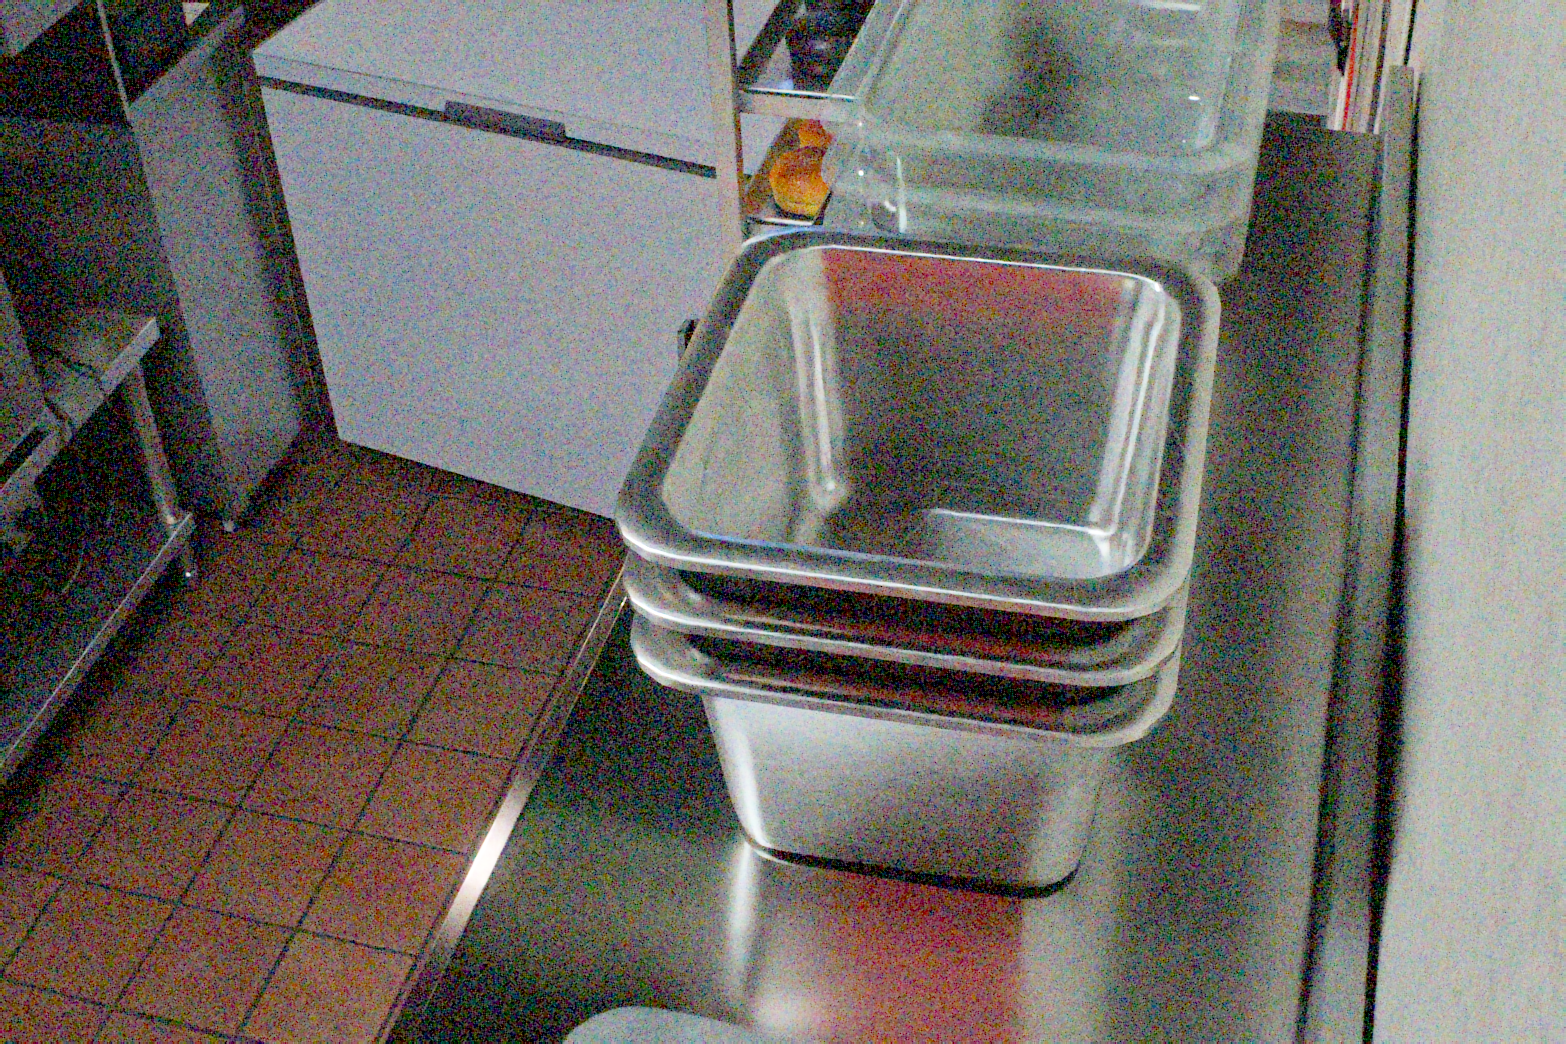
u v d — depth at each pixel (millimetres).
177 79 3076
